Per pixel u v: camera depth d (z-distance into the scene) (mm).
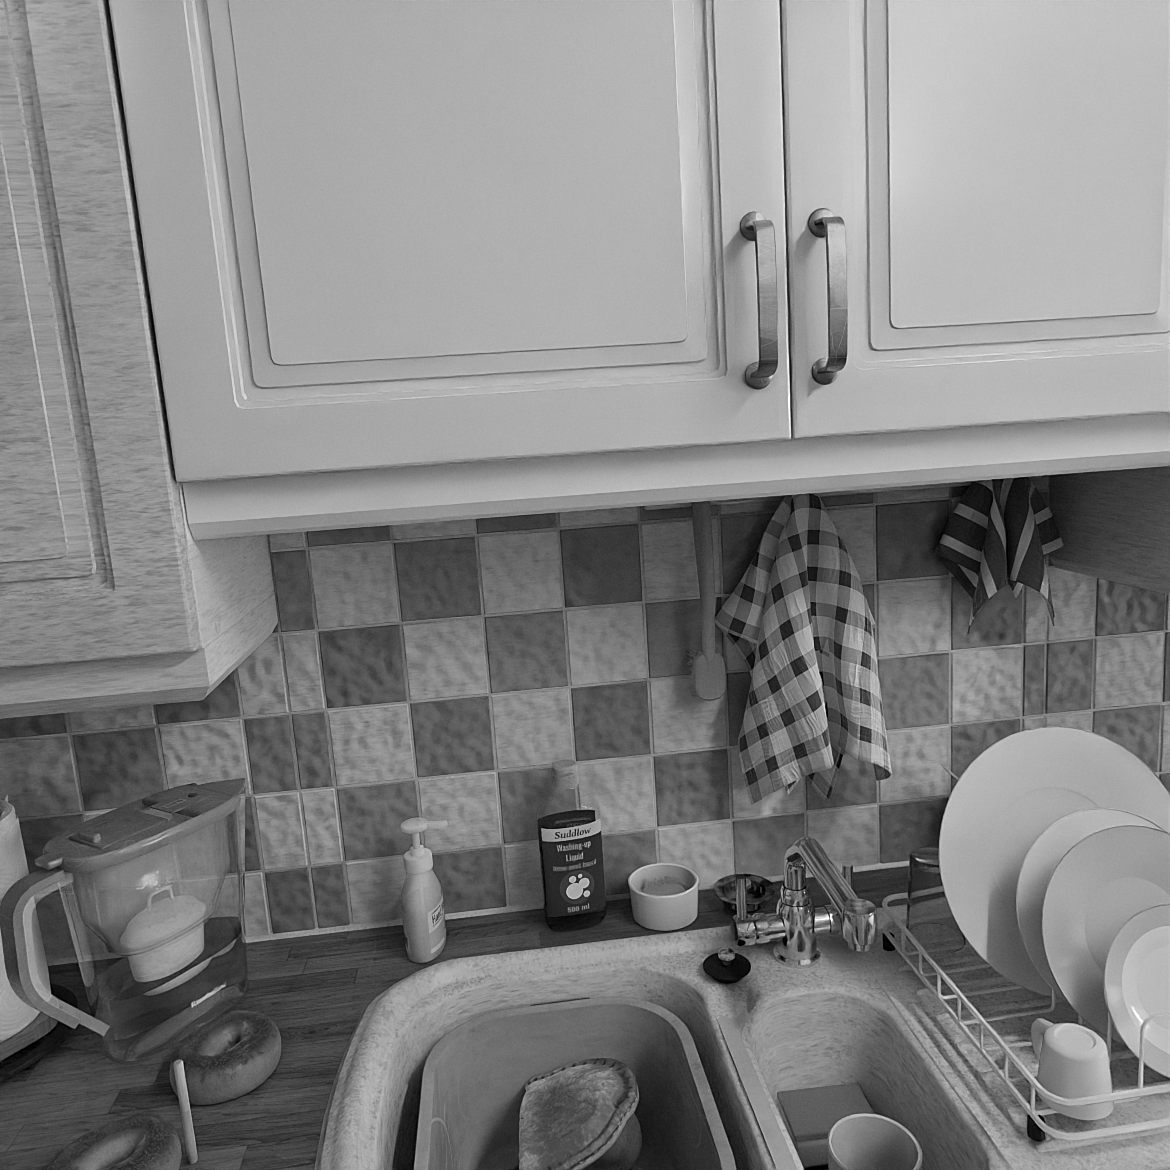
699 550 1126
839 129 806
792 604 1100
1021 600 1235
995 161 825
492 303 799
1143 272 856
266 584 1095
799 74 795
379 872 1202
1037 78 817
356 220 777
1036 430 896
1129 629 1258
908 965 1035
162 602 811
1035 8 807
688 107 793
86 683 839
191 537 835
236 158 762
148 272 767
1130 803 968
